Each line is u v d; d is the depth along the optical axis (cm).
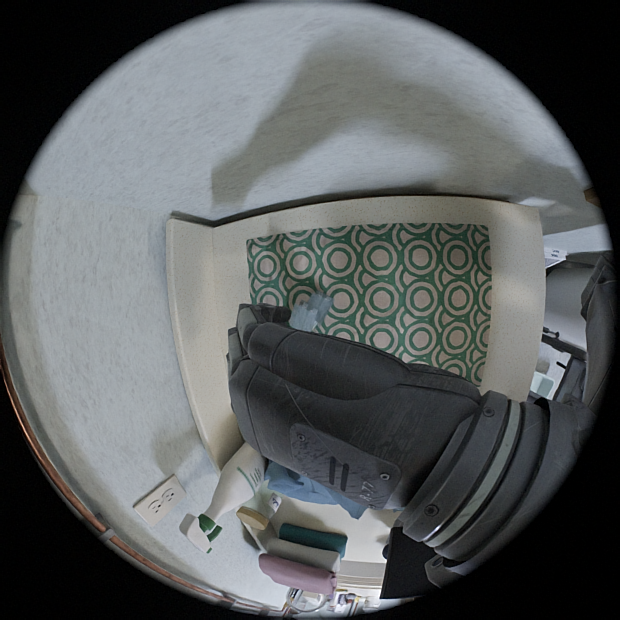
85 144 6.7
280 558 29.7
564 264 64.4
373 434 5.0
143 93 5.7
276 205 33.8
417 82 7.2
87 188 12.5
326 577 22.5
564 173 7.8
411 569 16.6
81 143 6.3
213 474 34.8
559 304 56.0
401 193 28.6
